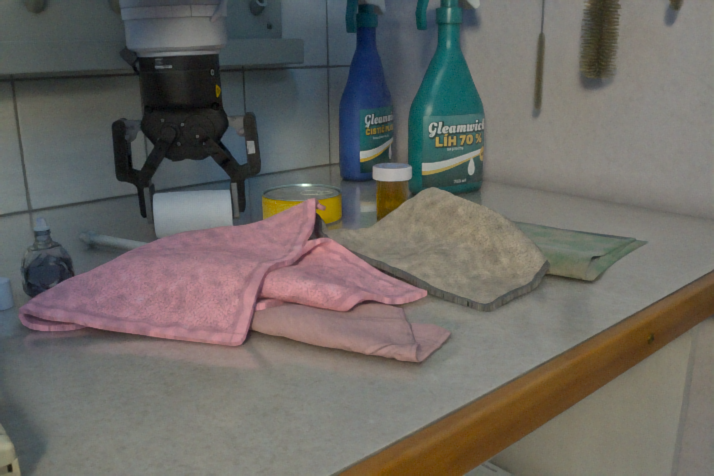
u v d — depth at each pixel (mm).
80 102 794
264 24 923
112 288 452
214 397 356
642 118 747
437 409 341
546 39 820
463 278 516
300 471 292
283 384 369
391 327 424
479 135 840
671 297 489
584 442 746
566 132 824
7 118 744
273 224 562
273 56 887
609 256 573
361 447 309
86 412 341
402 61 1012
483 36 891
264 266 454
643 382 677
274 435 320
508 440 360
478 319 454
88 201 827
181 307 437
